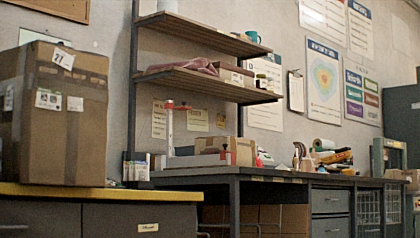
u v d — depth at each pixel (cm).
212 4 370.0
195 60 298.4
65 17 274.6
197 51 354.0
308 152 446.8
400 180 392.2
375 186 367.4
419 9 691.4
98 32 293.1
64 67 166.3
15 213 159.3
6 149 161.5
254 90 333.3
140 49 316.0
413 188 421.9
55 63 164.1
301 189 306.3
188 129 340.9
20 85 160.8
